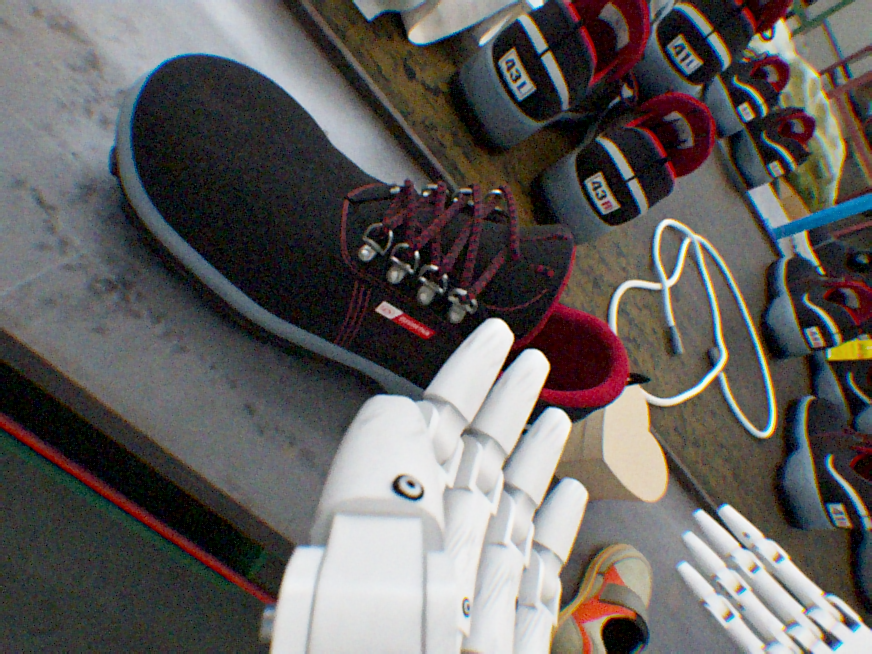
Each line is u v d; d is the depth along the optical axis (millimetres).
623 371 282
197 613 857
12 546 731
